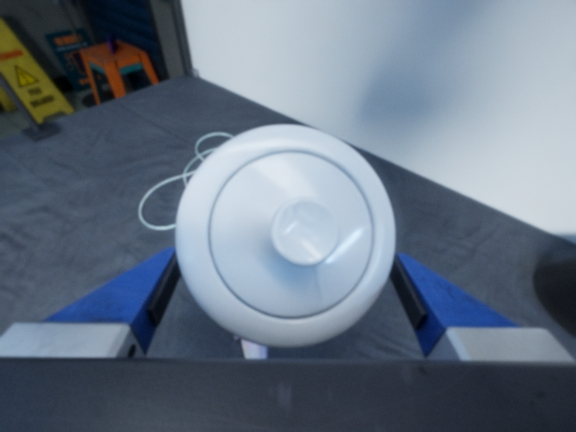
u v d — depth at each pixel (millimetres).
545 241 624
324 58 698
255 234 88
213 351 404
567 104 493
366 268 99
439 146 669
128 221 545
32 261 469
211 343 411
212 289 87
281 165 94
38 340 65
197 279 87
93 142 698
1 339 65
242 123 829
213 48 890
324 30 656
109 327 69
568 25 436
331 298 93
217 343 412
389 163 767
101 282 457
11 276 449
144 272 92
